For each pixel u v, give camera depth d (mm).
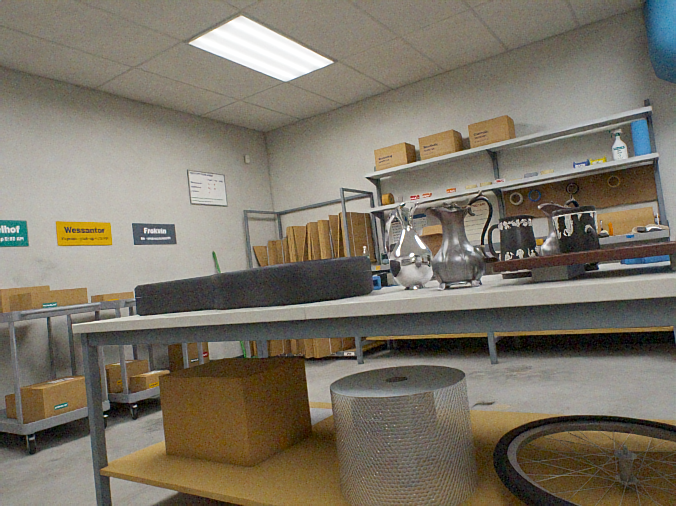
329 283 1509
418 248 1592
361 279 1615
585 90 4410
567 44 4479
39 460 2900
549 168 4590
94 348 1990
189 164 5364
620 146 4097
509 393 3175
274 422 1908
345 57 4492
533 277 1214
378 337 4865
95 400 1968
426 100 5226
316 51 4281
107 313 4406
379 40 4236
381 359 4925
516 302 1047
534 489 1184
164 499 2142
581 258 1091
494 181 4642
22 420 3013
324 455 1817
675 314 919
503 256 1582
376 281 1943
